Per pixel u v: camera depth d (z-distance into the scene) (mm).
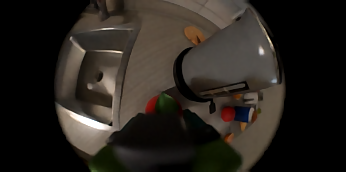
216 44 92
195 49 144
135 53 187
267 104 417
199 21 245
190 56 155
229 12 155
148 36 203
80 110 135
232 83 91
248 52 53
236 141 696
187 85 184
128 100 171
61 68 93
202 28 281
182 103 214
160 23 221
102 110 217
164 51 213
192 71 151
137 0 152
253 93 285
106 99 264
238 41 60
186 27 239
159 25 219
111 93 275
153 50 203
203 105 236
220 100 267
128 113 167
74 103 150
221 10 163
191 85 170
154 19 216
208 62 112
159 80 200
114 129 147
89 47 221
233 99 304
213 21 235
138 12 199
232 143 745
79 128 104
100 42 213
